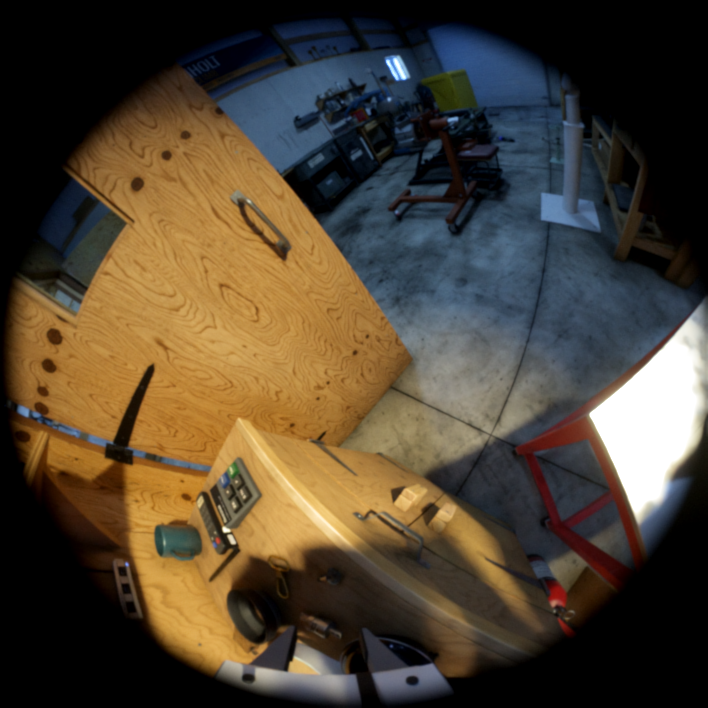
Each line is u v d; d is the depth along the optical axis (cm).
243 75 137.1
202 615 18.8
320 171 276.3
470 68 236.9
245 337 61.7
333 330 82.4
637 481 13.2
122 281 32.1
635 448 15.3
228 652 13.7
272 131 211.8
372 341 99.6
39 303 17.6
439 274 150.5
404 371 131.8
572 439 28.7
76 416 31.1
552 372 89.4
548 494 55.5
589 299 88.9
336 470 48.9
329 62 182.2
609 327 77.4
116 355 37.0
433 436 107.7
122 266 30.7
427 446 106.8
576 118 48.9
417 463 105.1
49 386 23.4
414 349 135.0
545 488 57.2
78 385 30.4
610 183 78.2
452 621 12.2
